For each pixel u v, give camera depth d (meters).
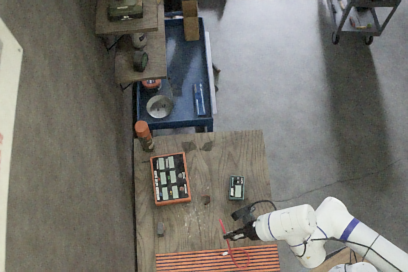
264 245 1.720
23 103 0.650
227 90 2.871
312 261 1.212
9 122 0.593
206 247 1.720
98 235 1.142
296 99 2.857
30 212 0.672
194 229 1.737
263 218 1.193
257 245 1.722
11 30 0.599
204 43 2.019
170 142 1.824
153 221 1.745
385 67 2.934
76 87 0.977
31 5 0.681
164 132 2.260
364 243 1.140
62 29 0.863
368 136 2.797
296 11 3.048
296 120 2.819
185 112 1.929
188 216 1.749
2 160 0.568
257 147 1.818
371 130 2.808
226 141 1.824
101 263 1.152
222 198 1.766
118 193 1.472
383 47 2.978
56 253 0.790
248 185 1.779
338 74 2.911
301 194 2.699
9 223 0.587
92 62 1.147
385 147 2.779
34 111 0.700
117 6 1.114
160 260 1.708
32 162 0.689
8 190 0.589
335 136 2.794
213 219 1.746
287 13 3.042
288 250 2.618
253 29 3.000
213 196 1.768
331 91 2.876
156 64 1.477
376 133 2.803
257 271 1.697
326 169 2.738
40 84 0.730
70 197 0.905
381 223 2.657
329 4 2.827
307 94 2.868
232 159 1.805
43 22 0.742
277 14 3.038
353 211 2.674
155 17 1.179
